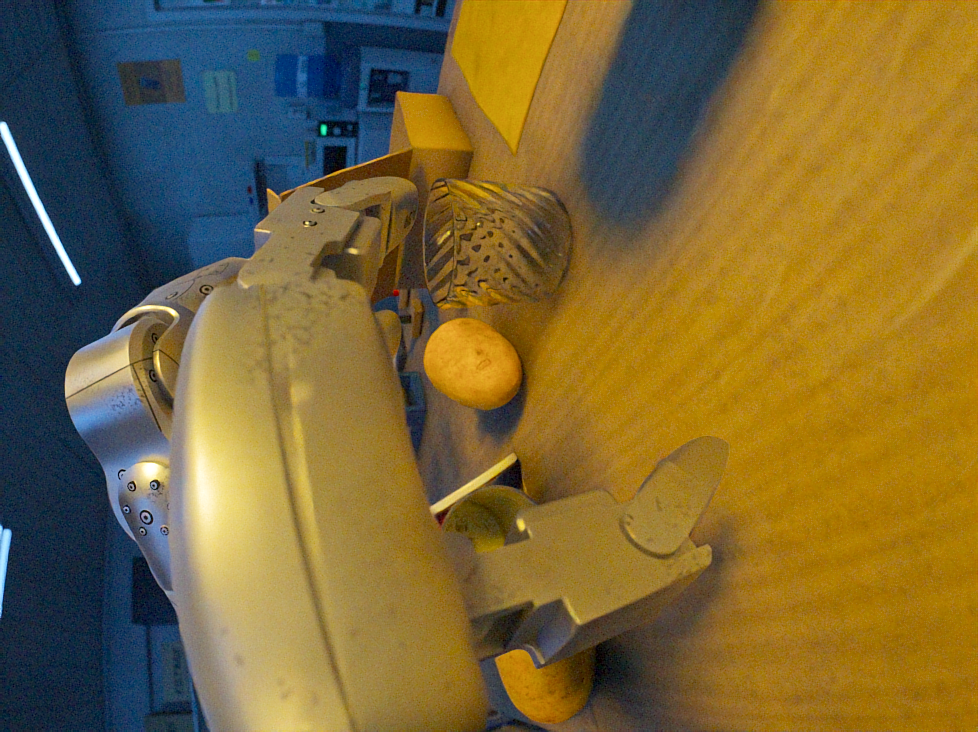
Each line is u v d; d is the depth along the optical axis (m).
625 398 0.252
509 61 0.360
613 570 0.079
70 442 2.089
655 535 0.087
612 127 0.241
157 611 2.051
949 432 0.097
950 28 0.081
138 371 0.151
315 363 0.064
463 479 0.580
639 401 0.240
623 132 0.233
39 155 1.758
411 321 0.742
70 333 2.182
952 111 0.087
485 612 0.068
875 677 0.110
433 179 0.479
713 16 0.161
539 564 0.077
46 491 1.778
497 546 0.438
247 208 3.250
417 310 0.721
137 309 0.185
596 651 0.287
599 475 0.281
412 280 0.593
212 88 2.422
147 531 0.152
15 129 1.521
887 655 0.107
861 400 0.125
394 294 0.841
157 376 0.160
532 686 0.252
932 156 0.095
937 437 0.101
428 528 0.059
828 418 0.137
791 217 0.145
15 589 1.374
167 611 2.070
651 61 0.203
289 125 2.820
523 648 0.086
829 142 0.126
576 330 0.298
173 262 3.409
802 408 0.147
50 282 1.962
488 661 0.539
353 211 0.115
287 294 0.074
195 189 2.961
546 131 0.314
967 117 0.083
